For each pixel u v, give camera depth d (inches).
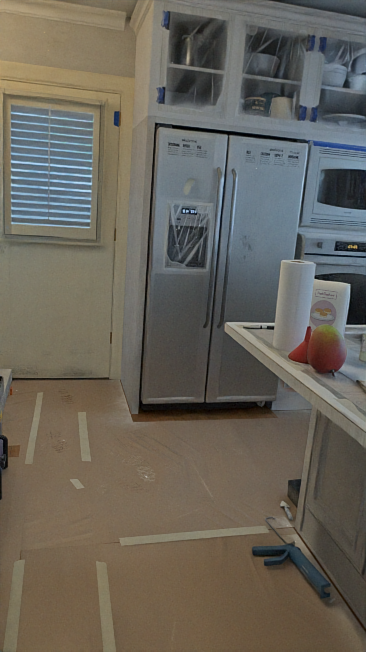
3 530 79.92
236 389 127.91
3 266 136.47
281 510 90.88
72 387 142.10
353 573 69.45
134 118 130.82
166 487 95.47
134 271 126.38
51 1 121.13
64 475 97.04
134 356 123.87
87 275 142.14
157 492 93.60
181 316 119.77
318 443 78.61
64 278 140.91
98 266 142.21
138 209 121.56
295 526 85.70
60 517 84.28
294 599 70.22
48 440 110.40
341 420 43.78
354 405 45.94
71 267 140.60
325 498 77.03
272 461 108.45
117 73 130.99
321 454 77.65
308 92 117.39
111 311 146.25
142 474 99.40
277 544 81.57
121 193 138.19
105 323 146.72
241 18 110.05
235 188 112.69
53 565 73.17
